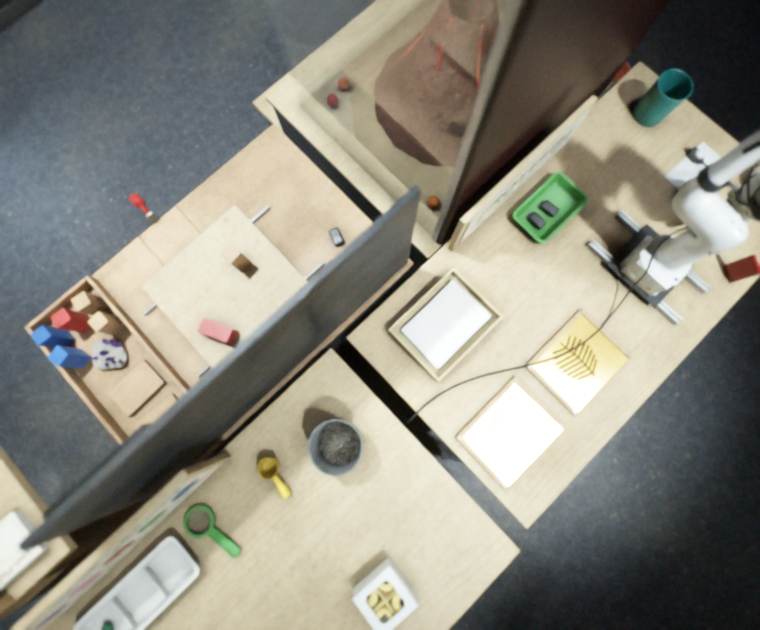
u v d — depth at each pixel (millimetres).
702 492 1699
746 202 974
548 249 1165
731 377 1777
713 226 866
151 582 975
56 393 1773
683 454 1724
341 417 1040
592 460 1721
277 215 1163
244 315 1085
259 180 1181
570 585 1641
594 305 1138
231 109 1998
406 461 1022
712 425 1743
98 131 1981
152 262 1141
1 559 823
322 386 1053
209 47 2056
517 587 1640
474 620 1621
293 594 972
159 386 1068
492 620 1621
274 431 1035
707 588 1638
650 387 1100
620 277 1128
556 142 1028
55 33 2072
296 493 1010
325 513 1002
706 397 1763
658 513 1685
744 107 1993
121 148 1965
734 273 1125
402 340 1118
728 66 2031
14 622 1624
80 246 1884
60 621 964
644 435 1737
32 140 1973
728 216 853
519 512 1048
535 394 1098
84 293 1040
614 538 1670
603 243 1168
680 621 1619
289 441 1031
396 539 992
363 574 979
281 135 1205
